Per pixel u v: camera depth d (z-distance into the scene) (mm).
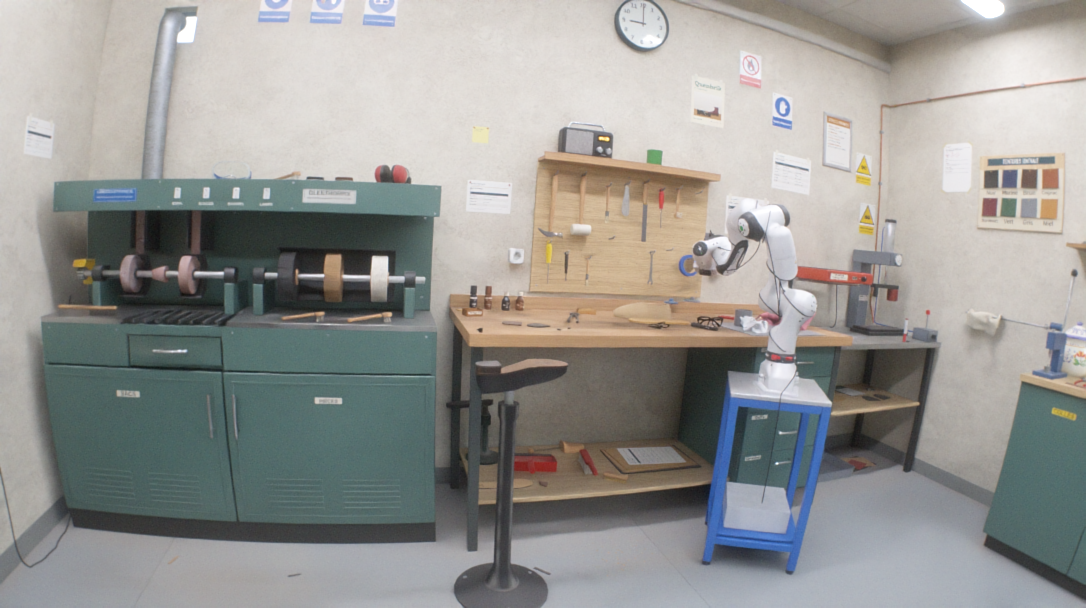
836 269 2974
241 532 1886
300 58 2187
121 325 1655
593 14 2524
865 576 1877
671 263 2819
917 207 2986
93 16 1730
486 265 2575
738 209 2066
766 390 1952
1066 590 1507
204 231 1935
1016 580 1665
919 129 2919
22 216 1485
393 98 2337
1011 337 2337
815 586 1843
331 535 1992
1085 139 1835
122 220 1927
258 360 1826
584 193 2587
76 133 1806
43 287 1669
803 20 2864
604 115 2621
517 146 2529
